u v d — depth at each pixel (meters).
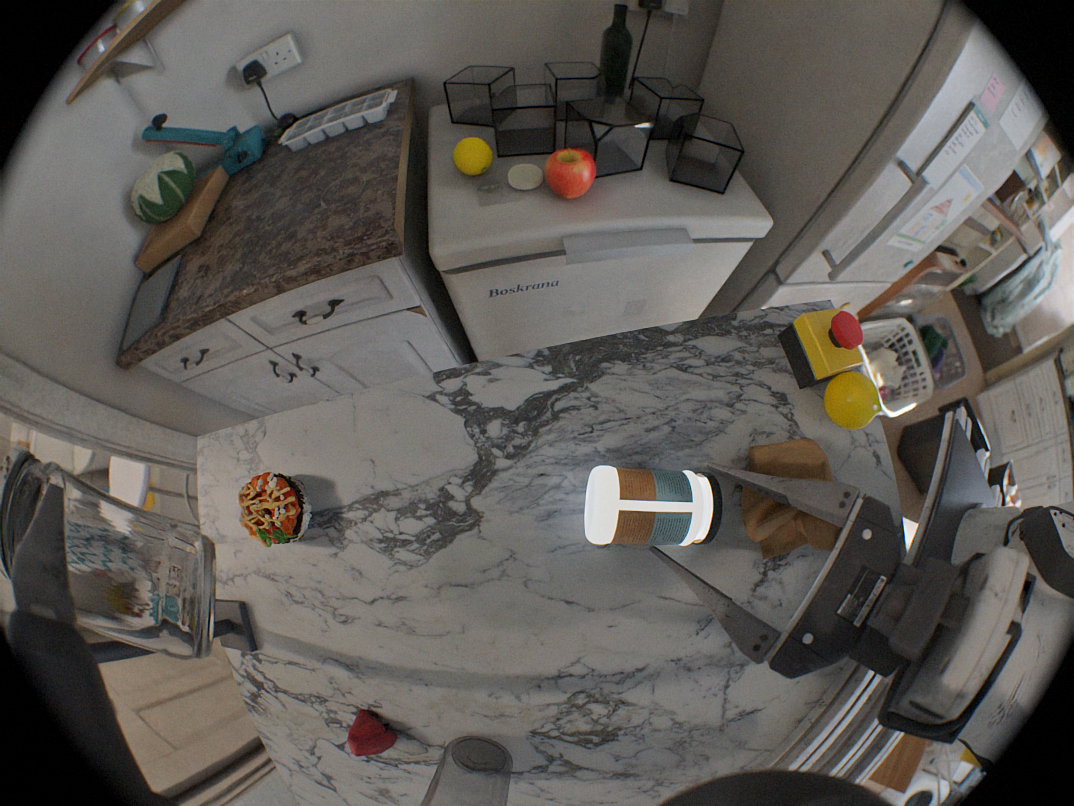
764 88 0.422
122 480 0.564
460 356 0.897
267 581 0.264
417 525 0.286
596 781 0.203
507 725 0.228
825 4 0.156
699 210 0.467
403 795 0.190
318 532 0.282
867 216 0.390
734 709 0.222
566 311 0.684
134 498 0.555
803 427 0.307
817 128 0.361
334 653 0.245
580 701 0.236
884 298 1.038
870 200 0.349
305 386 0.727
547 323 0.718
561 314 0.692
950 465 0.238
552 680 0.244
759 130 0.501
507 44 0.518
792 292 0.659
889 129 0.224
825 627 0.114
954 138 0.148
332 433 0.310
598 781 0.203
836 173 0.372
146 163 0.332
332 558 0.275
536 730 0.226
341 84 0.504
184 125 0.366
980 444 0.763
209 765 0.217
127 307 0.380
